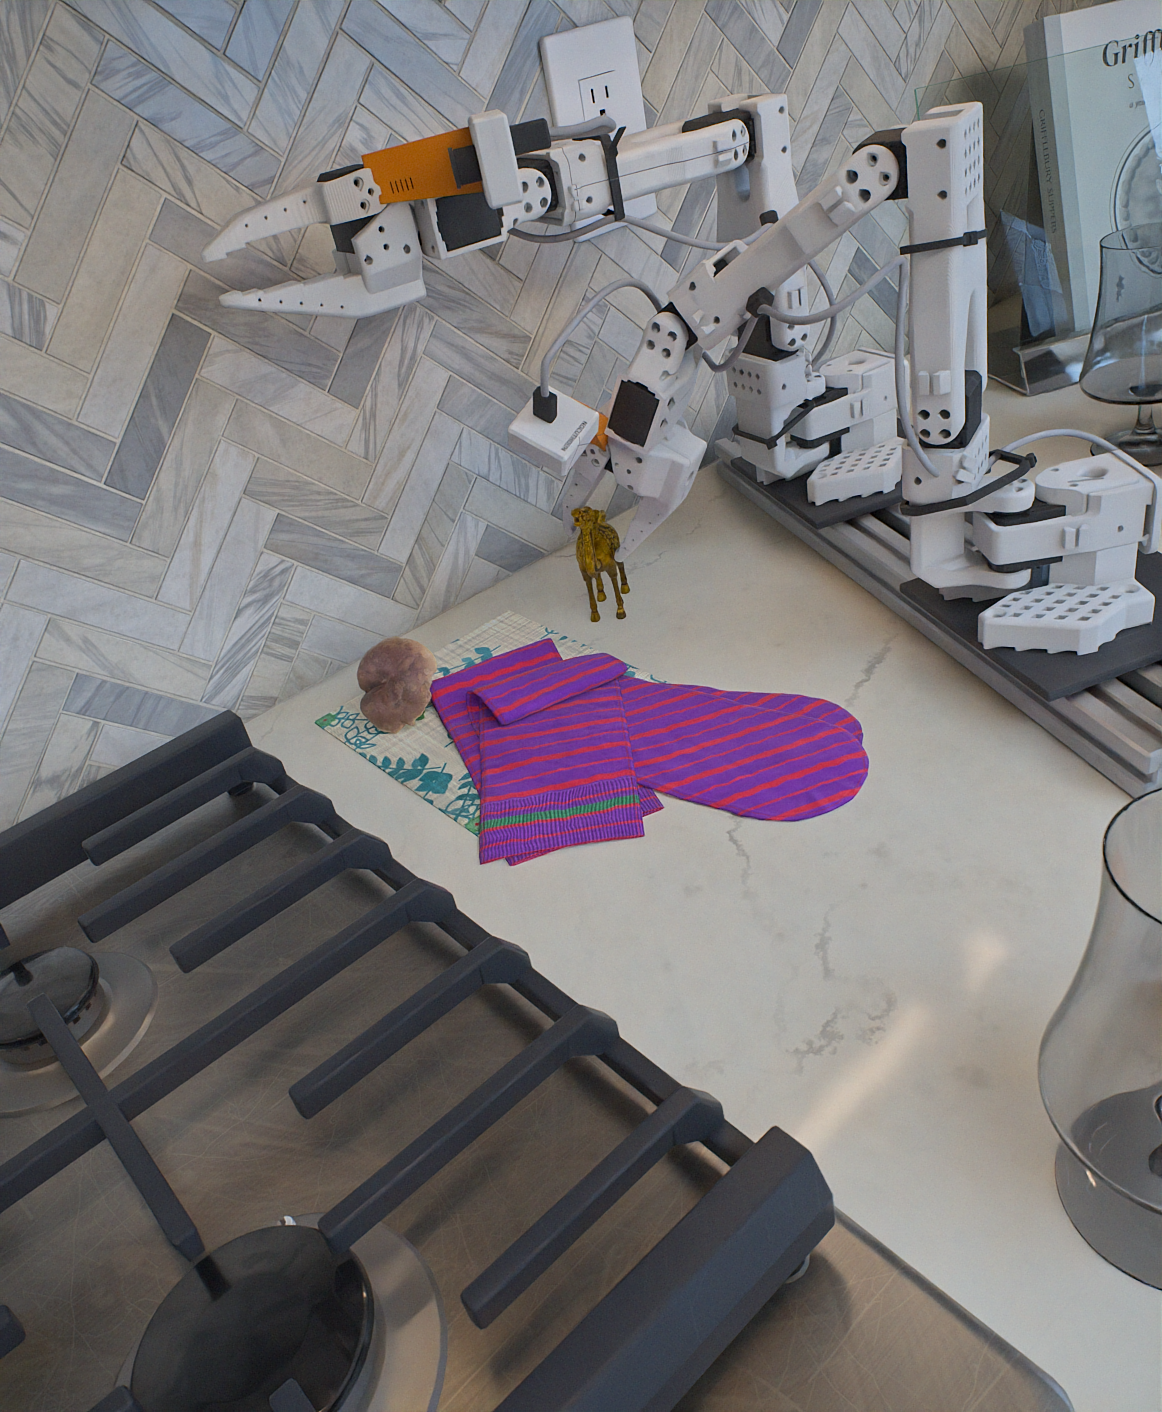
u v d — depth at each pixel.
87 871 0.613
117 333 0.599
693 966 0.495
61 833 0.584
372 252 0.547
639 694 0.667
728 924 0.512
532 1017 0.476
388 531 0.752
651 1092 0.409
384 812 0.624
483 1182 0.415
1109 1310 0.351
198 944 0.484
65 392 0.592
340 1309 0.357
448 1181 0.418
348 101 0.642
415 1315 0.376
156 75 0.573
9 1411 0.375
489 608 0.801
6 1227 0.434
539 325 0.782
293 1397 0.318
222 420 0.652
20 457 0.587
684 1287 0.326
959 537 0.606
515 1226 0.399
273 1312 0.358
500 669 0.707
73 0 0.538
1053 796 0.545
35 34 0.533
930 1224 0.383
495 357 0.766
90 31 0.547
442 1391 0.357
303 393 0.681
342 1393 0.338
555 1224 0.348
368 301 0.562
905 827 0.544
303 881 0.511
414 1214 0.409
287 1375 0.342
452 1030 0.478
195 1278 0.375
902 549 0.707
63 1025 0.455
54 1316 0.400
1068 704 0.558
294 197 0.533
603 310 0.814
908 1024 0.451
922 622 0.673
